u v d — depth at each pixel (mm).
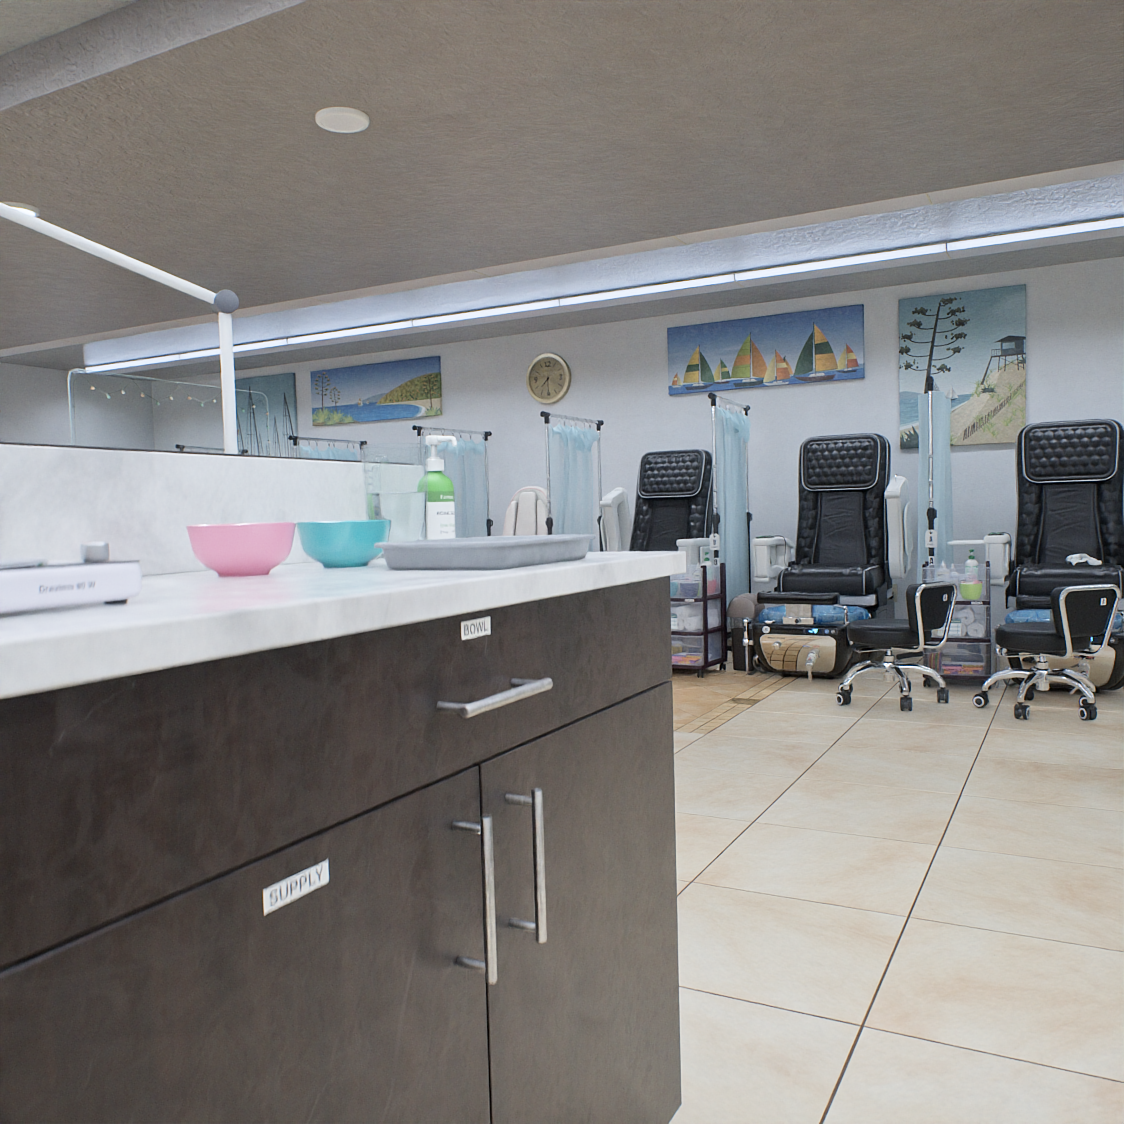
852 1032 1784
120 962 590
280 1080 708
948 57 2845
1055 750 3754
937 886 2453
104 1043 581
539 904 968
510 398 7948
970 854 2669
